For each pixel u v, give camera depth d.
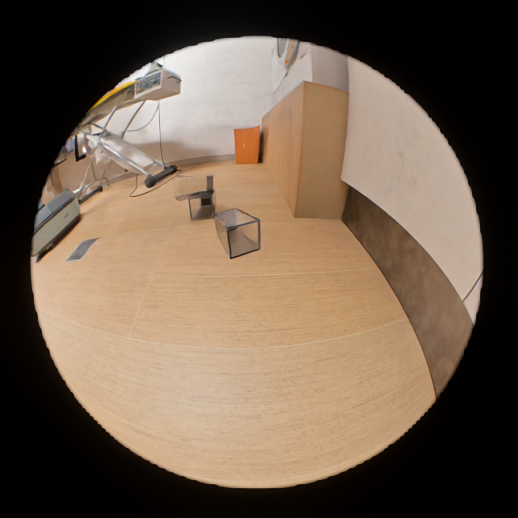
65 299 0.279
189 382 0.207
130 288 0.338
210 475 0.089
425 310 0.222
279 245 0.462
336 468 0.088
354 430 0.136
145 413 0.151
